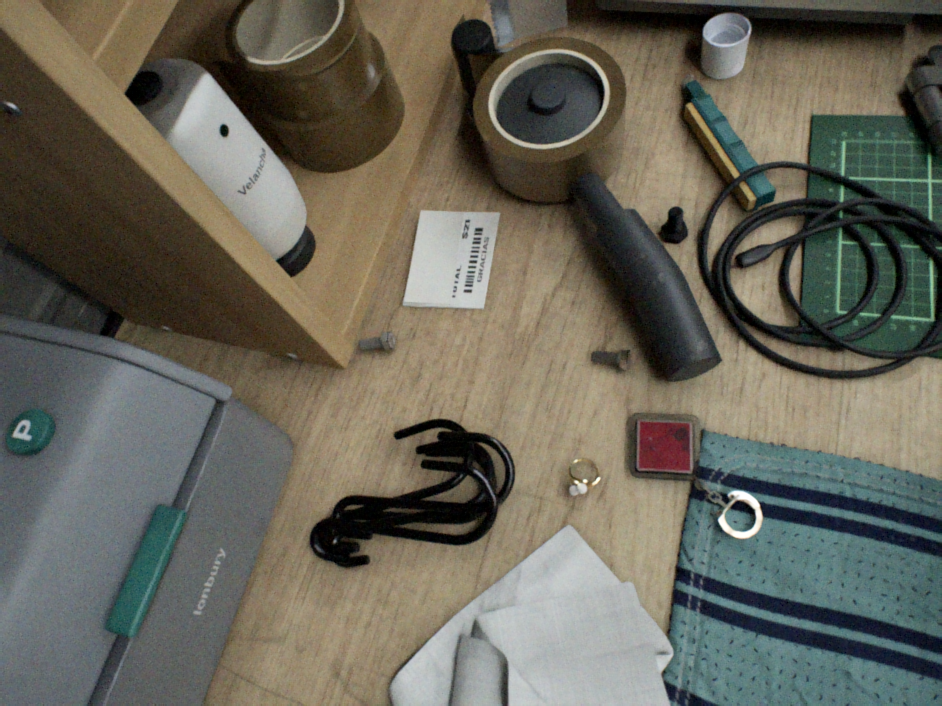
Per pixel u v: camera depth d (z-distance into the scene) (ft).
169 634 1.197
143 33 0.920
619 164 1.665
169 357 1.716
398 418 1.515
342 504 1.367
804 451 1.300
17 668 1.001
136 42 0.912
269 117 1.676
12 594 1.009
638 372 1.441
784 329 1.390
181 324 1.646
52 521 1.049
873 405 1.316
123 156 0.934
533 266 1.600
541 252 1.611
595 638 1.232
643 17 1.841
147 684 1.165
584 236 1.604
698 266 1.511
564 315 1.531
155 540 1.109
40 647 1.022
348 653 1.334
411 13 1.954
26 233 1.358
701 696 1.175
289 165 1.815
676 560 1.277
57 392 1.116
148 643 1.151
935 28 1.631
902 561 1.194
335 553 1.346
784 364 1.374
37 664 1.018
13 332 1.173
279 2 1.655
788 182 1.548
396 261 1.689
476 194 1.720
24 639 1.010
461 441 1.368
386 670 1.307
